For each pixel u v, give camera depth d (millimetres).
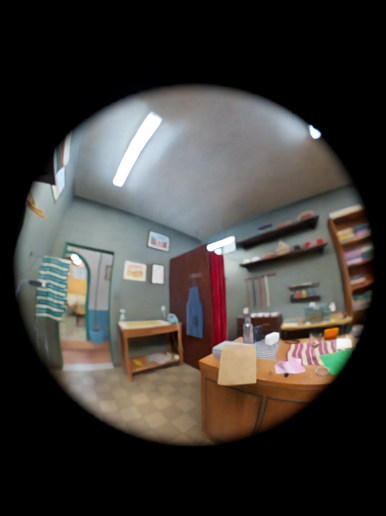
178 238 3165
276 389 310
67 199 1219
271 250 2246
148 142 1011
